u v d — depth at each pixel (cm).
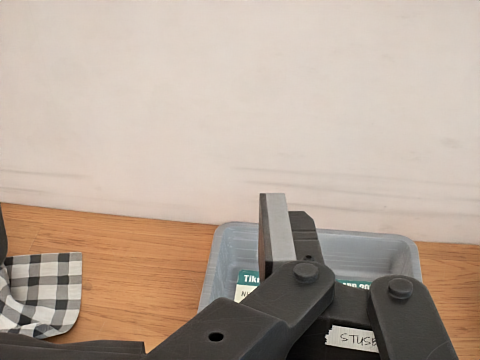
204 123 47.2
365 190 49.8
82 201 54.5
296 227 14.0
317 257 12.7
